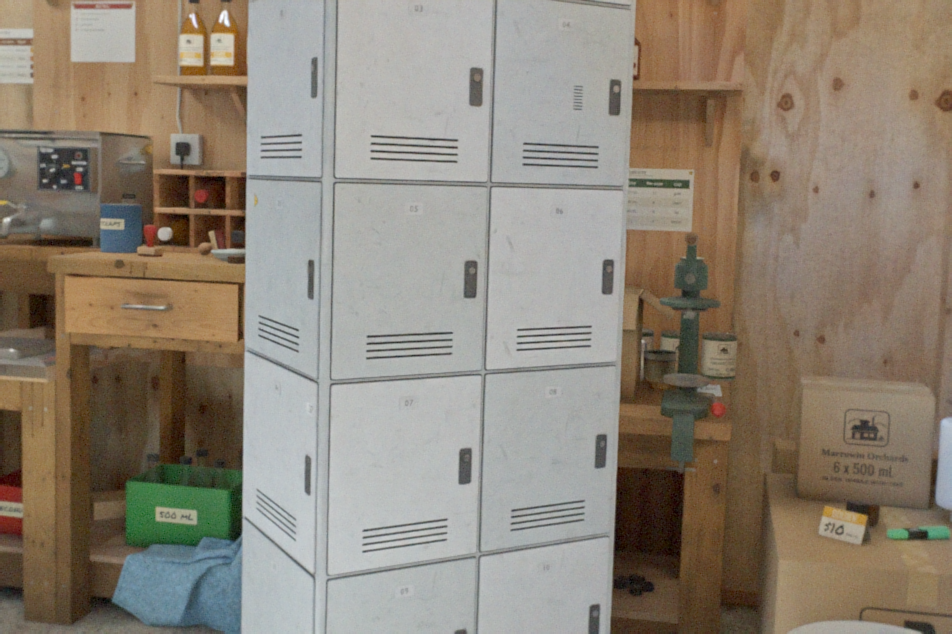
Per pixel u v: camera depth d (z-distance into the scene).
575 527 1.947
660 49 2.957
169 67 3.244
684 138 2.963
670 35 2.949
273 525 1.890
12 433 3.562
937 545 2.140
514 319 1.848
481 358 1.824
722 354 2.872
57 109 3.327
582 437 1.936
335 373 1.703
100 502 3.121
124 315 2.648
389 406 1.752
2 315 3.410
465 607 1.853
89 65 3.295
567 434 1.920
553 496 1.918
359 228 1.700
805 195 3.009
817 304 3.026
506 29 1.790
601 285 1.926
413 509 1.789
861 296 3.001
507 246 1.828
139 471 3.481
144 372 3.450
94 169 2.926
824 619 2.028
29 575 2.779
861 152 2.971
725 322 2.980
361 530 1.748
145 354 3.334
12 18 3.444
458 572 1.840
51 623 2.777
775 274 3.042
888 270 2.981
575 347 1.911
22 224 2.925
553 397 1.899
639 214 3.002
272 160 1.860
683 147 2.965
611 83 1.895
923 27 2.915
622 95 1.910
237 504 2.887
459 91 1.760
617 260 1.937
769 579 2.268
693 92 2.850
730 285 2.970
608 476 1.971
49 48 3.317
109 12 3.267
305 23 1.718
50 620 2.777
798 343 3.044
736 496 3.112
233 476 3.037
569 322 1.901
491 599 1.876
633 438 2.482
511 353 1.851
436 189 1.756
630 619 2.569
